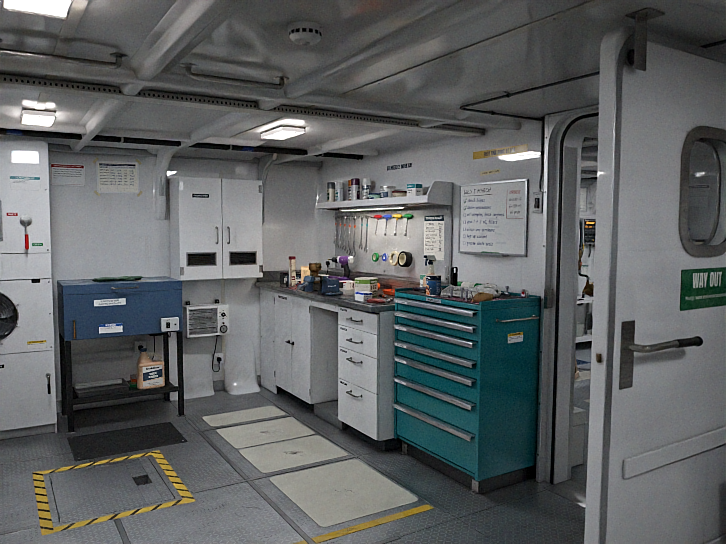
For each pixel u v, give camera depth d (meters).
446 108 2.967
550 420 3.206
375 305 3.599
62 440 3.826
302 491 3.107
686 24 1.716
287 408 4.550
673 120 1.801
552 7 1.598
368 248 4.721
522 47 1.957
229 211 4.681
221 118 3.238
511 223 3.395
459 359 3.087
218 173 4.910
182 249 4.512
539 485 3.190
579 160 3.138
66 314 3.900
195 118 3.260
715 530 2.090
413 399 3.493
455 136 3.773
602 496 1.732
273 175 5.159
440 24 1.677
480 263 3.637
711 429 2.028
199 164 4.811
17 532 2.658
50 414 3.922
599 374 1.723
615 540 1.787
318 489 3.133
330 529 2.717
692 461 1.980
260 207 4.812
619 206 1.692
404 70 2.251
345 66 2.128
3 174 3.701
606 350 1.703
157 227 4.687
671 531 1.943
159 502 2.972
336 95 2.674
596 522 1.747
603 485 1.731
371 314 3.632
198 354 4.921
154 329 4.198
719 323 2.010
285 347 4.738
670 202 1.819
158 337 4.745
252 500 3.004
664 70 1.762
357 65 2.080
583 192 7.227
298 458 3.555
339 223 5.064
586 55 2.040
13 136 3.715
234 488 3.142
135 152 4.514
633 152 1.710
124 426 4.110
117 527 2.713
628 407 1.775
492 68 2.218
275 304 4.878
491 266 3.557
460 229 3.769
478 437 3.021
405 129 3.374
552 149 3.115
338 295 4.126
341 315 3.949
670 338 1.865
